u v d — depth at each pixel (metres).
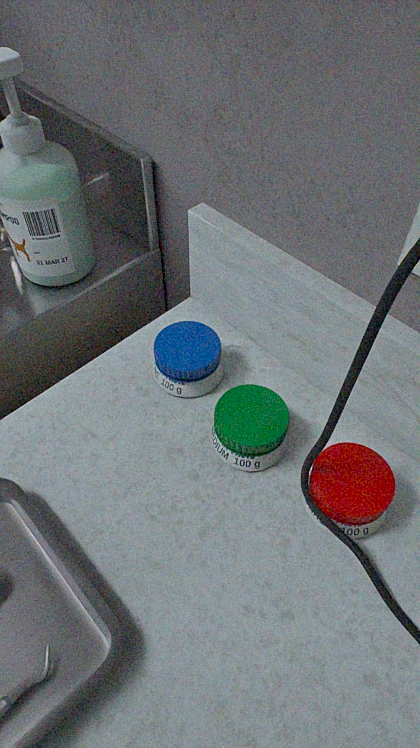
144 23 0.376
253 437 0.370
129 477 0.389
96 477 0.388
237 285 0.443
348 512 0.335
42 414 0.424
